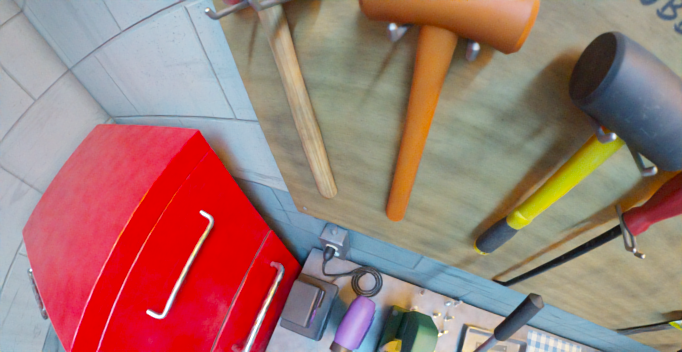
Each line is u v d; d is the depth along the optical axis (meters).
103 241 0.202
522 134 0.162
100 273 0.186
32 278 0.195
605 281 0.266
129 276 0.234
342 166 0.319
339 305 0.716
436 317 0.700
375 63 0.160
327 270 0.759
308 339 0.674
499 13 0.066
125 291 0.230
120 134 0.303
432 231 0.387
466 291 0.635
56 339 0.356
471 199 0.274
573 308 0.403
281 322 0.645
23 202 0.218
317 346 0.667
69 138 0.299
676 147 0.050
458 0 0.069
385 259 0.653
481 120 0.171
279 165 0.373
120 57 0.193
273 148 0.331
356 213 0.435
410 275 0.696
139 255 0.245
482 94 0.148
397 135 0.231
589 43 0.069
